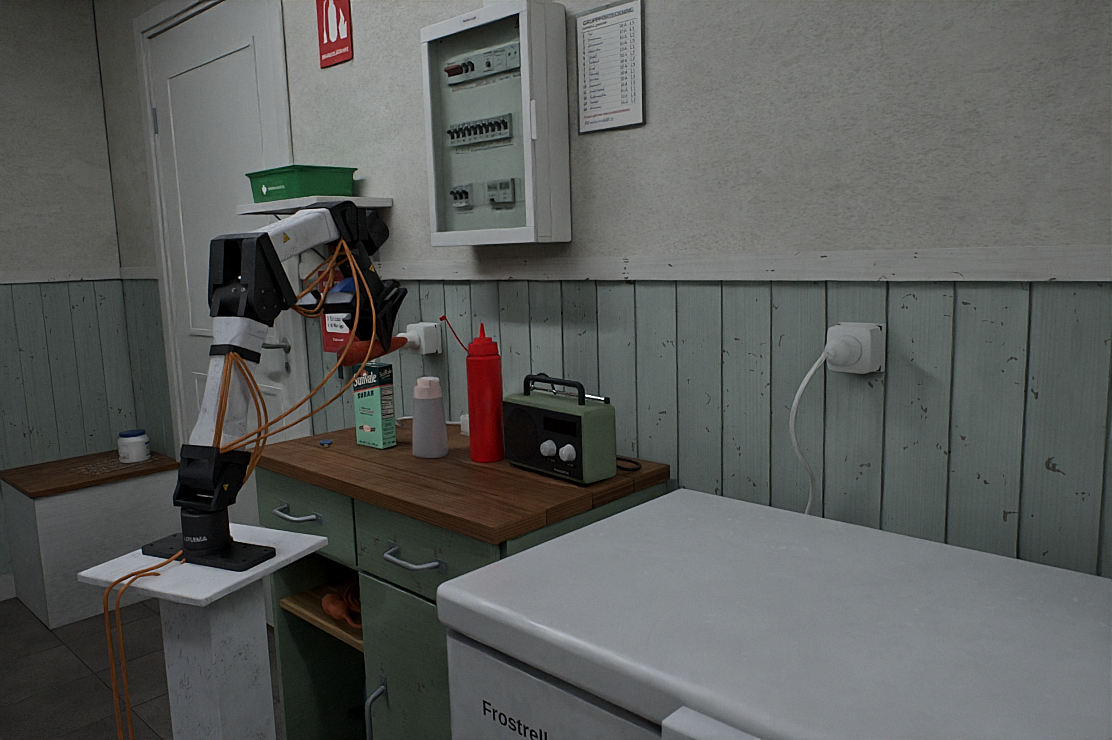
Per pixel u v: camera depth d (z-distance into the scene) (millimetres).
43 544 2821
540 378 1471
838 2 1211
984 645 825
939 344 1170
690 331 1461
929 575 1001
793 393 1338
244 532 1269
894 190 1188
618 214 1543
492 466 1536
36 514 2798
